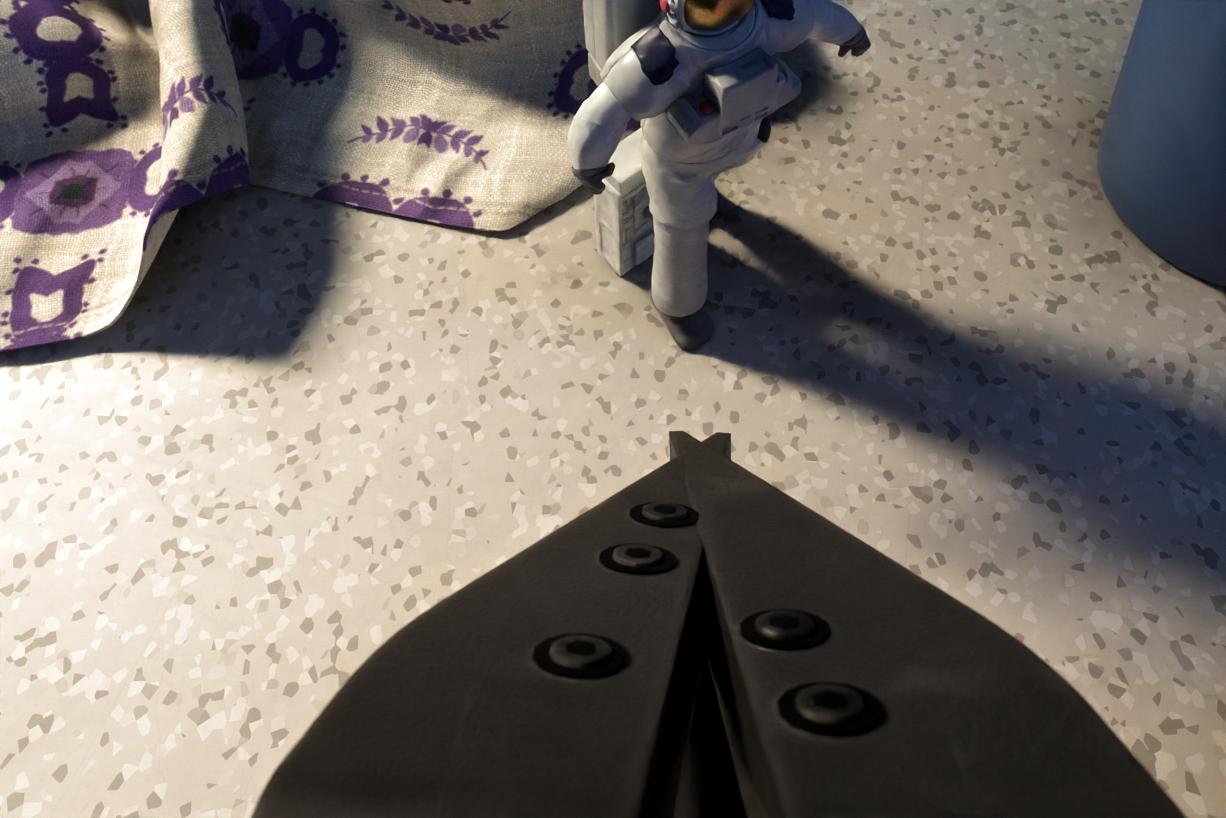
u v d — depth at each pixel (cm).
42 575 24.5
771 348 27.2
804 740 7.0
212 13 30.4
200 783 22.1
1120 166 28.5
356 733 7.0
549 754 6.8
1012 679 7.6
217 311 28.2
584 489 25.2
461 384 26.8
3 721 22.9
